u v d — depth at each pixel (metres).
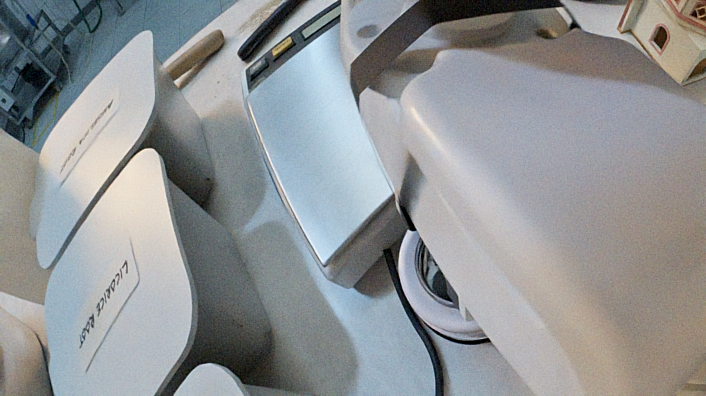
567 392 0.075
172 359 0.056
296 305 0.175
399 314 0.211
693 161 0.067
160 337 0.055
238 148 0.179
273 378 0.146
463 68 0.058
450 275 0.096
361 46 0.060
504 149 0.051
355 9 0.066
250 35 0.192
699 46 0.318
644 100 0.073
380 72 0.057
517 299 0.074
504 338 0.086
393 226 0.204
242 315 0.124
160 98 0.088
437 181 0.050
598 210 0.051
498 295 0.077
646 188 0.058
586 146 0.058
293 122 0.170
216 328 0.104
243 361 0.123
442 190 0.050
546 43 0.072
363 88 0.056
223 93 0.178
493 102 0.056
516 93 0.059
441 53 0.059
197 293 0.085
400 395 0.190
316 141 0.175
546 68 0.067
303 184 0.164
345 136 0.186
